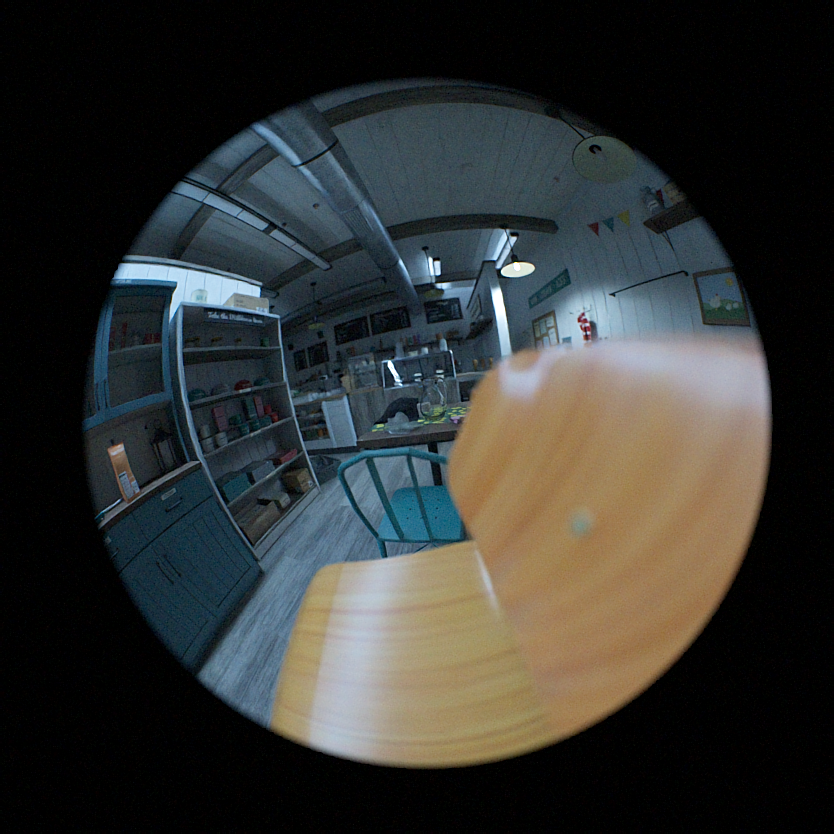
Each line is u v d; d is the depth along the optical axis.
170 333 0.455
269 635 0.380
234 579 0.539
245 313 0.978
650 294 0.667
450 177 0.889
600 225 0.762
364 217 0.967
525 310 3.316
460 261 2.763
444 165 0.728
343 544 1.133
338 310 4.129
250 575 0.659
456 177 0.887
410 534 0.663
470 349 4.485
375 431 1.033
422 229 1.629
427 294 2.553
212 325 0.844
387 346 4.500
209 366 0.889
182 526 0.362
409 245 2.133
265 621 0.453
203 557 0.414
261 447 1.438
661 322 0.667
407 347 4.534
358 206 0.835
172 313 0.444
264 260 1.399
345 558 1.009
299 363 4.965
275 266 1.634
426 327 4.442
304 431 2.997
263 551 0.955
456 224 1.561
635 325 0.973
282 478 1.620
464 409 1.205
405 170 0.771
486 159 0.608
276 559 0.927
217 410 0.926
